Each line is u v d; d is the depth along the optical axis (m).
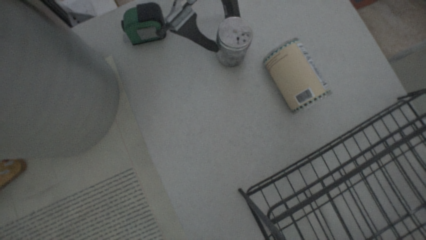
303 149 0.374
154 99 0.382
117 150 0.365
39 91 0.185
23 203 0.343
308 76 0.317
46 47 0.186
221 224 0.349
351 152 0.375
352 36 0.417
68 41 0.226
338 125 0.383
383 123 0.366
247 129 0.378
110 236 0.339
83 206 0.346
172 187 0.358
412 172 0.372
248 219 0.352
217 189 0.359
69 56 0.223
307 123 0.382
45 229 0.337
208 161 0.367
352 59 0.407
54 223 0.340
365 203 0.360
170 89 0.386
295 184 0.364
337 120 0.385
